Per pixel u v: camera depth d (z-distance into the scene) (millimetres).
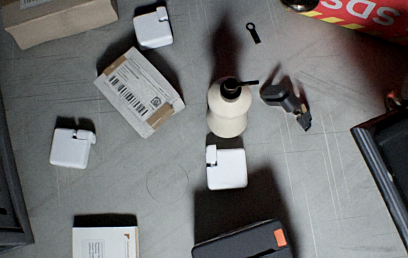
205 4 761
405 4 603
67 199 673
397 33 687
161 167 681
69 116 713
